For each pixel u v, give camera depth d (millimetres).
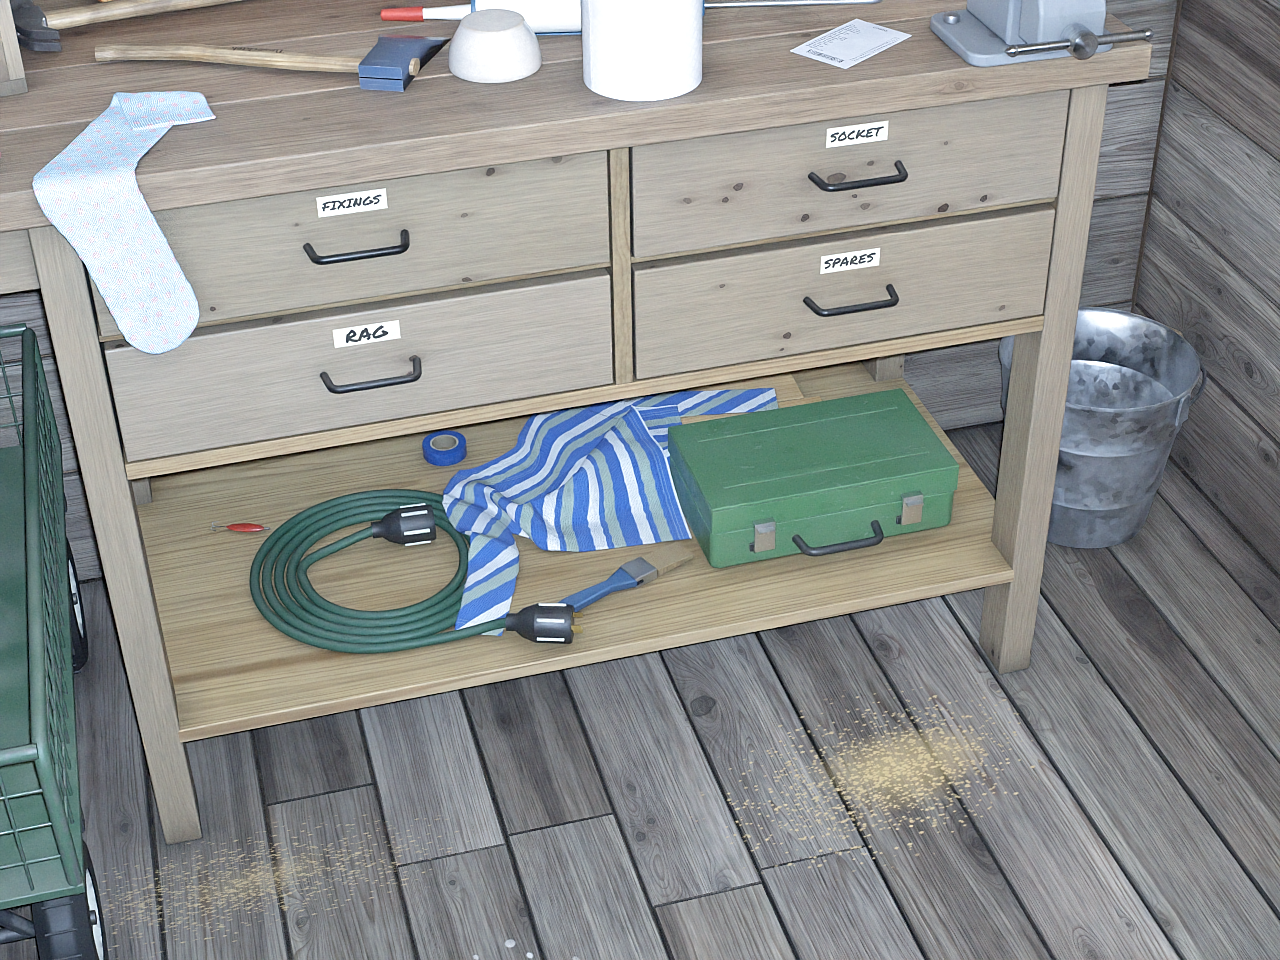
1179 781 2374
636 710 2490
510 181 1923
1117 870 2244
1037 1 1894
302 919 2200
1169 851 2268
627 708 2494
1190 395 2619
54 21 2060
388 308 1967
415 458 2662
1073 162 2103
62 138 1853
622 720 2475
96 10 2077
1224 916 2183
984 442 2998
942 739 2436
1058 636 2602
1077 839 2287
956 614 2646
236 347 1942
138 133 1852
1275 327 2603
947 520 2503
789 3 2044
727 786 2372
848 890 2224
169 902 2224
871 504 2450
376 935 2178
